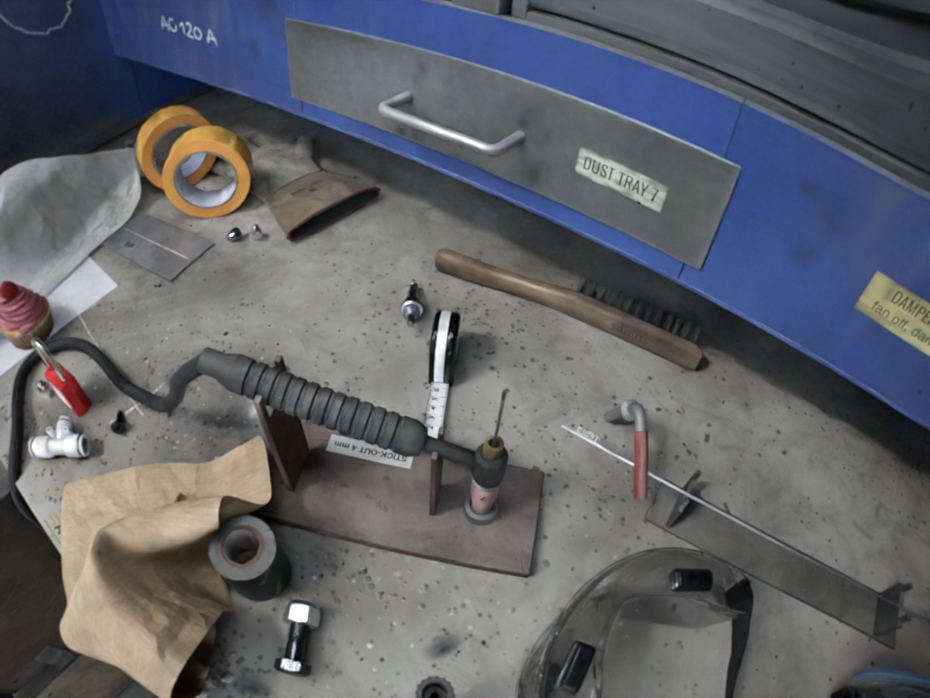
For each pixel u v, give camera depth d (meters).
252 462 0.406
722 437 0.486
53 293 0.552
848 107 0.266
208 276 0.585
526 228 0.673
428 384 0.508
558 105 0.375
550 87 0.373
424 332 0.550
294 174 0.689
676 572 0.310
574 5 0.337
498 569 0.388
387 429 0.346
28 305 0.475
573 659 0.273
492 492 0.376
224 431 0.458
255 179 0.681
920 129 0.246
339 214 0.666
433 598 0.379
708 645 0.356
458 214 0.683
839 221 0.298
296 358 0.517
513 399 0.503
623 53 0.328
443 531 0.405
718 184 0.338
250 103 0.882
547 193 0.429
